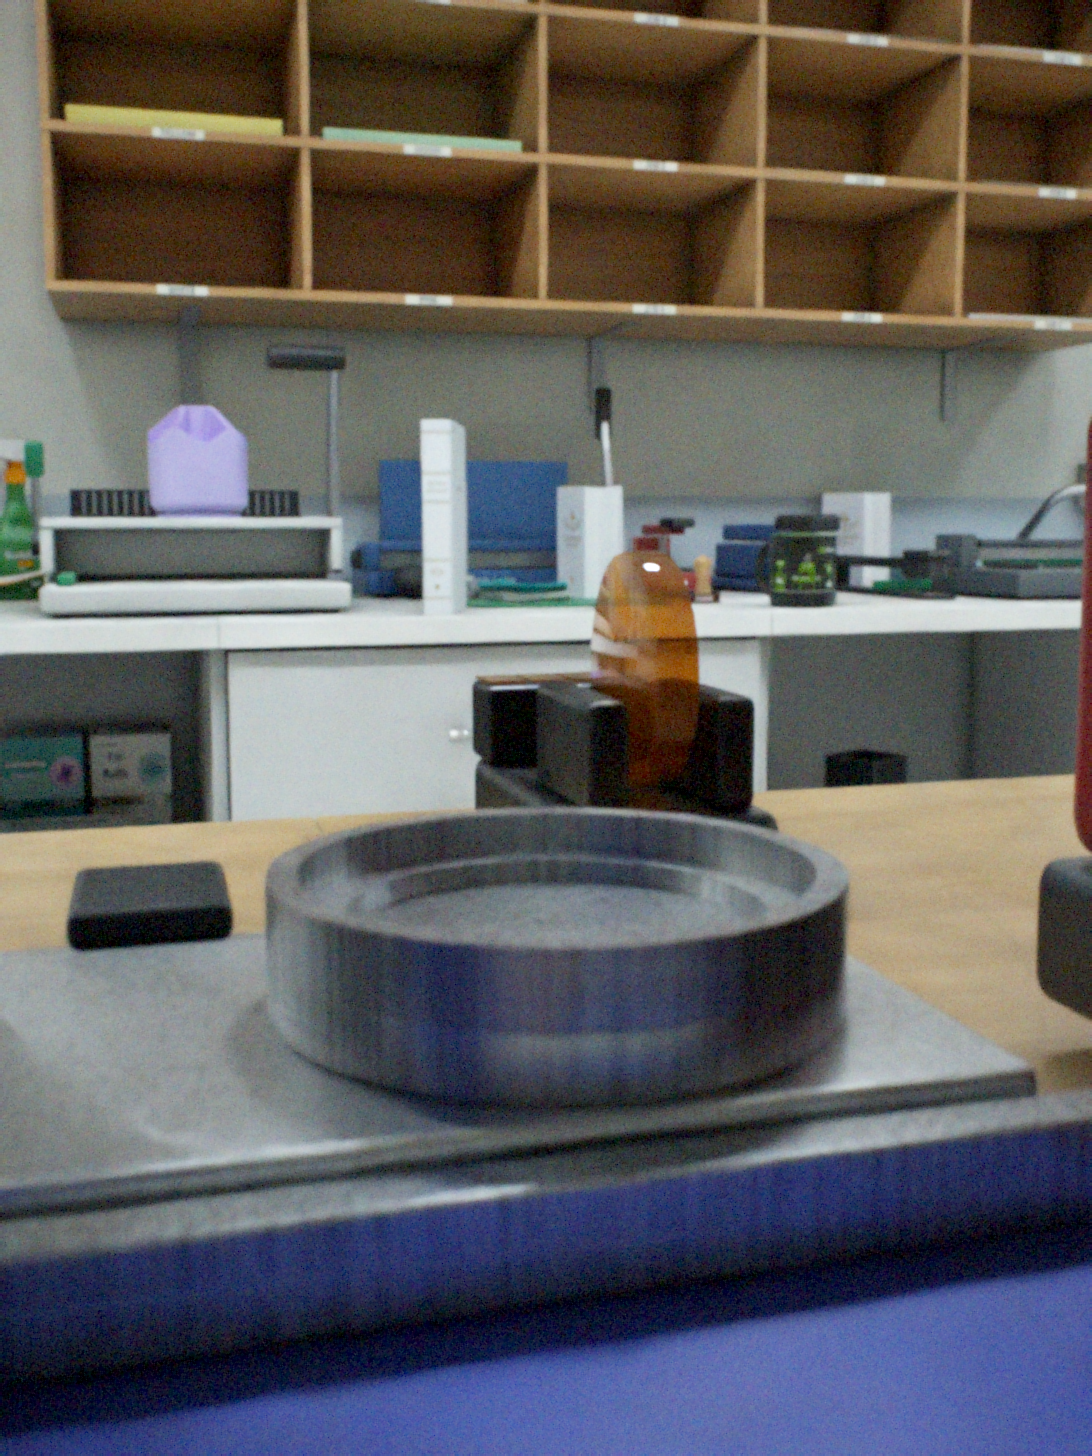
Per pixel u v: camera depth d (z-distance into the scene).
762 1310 0.148
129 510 2.024
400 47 2.284
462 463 1.913
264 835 0.470
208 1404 0.133
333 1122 0.158
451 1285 0.146
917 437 2.699
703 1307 0.149
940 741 2.762
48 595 1.733
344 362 2.004
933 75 2.410
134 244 2.287
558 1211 0.148
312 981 0.174
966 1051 0.179
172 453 1.863
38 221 2.253
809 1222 0.156
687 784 0.405
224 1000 0.199
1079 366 2.776
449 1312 0.146
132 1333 0.137
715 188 2.324
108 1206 0.145
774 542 1.965
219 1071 0.173
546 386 2.498
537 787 0.421
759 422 2.611
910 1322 0.146
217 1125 0.157
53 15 2.137
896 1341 0.143
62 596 1.737
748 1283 0.154
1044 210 2.491
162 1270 0.138
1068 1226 0.166
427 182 2.278
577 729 0.382
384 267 2.396
